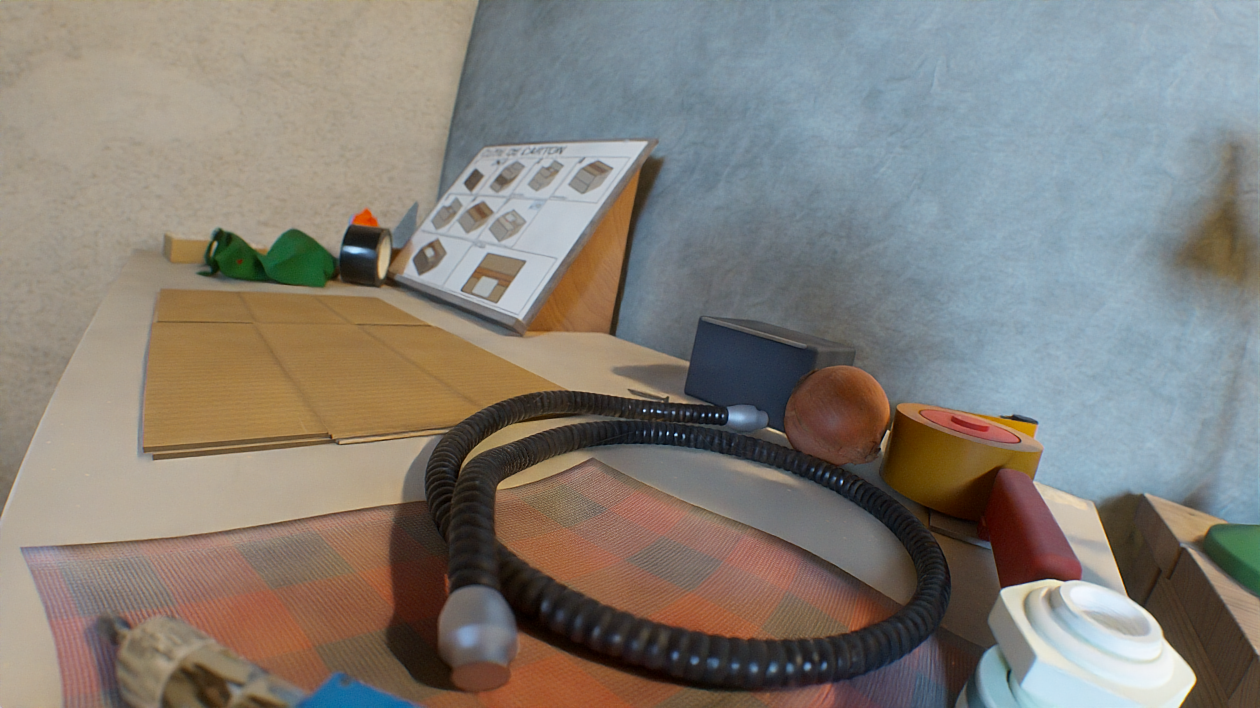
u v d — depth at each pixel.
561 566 0.186
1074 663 0.094
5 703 0.057
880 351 0.546
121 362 0.256
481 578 0.133
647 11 0.756
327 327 0.438
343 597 0.139
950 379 0.494
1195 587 0.193
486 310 0.624
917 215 0.512
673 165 0.731
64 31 0.516
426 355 0.416
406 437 0.266
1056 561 0.146
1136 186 0.358
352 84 0.965
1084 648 0.095
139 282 0.482
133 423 0.194
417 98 1.085
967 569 0.226
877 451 0.332
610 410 0.364
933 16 0.477
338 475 0.211
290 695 0.075
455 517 0.156
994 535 0.219
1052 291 0.422
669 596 0.179
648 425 0.331
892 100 0.520
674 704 0.127
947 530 0.263
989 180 0.458
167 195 0.755
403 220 1.153
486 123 1.059
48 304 0.624
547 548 0.196
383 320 0.517
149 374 0.237
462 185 0.896
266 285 0.623
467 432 0.258
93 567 0.106
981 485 0.270
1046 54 0.401
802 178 0.602
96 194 0.652
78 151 0.605
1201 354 0.323
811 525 0.258
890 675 0.146
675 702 0.128
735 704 0.130
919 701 0.134
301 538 0.160
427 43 1.056
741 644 0.136
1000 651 0.134
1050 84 0.403
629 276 0.790
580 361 0.544
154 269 0.578
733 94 0.660
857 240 0.560
